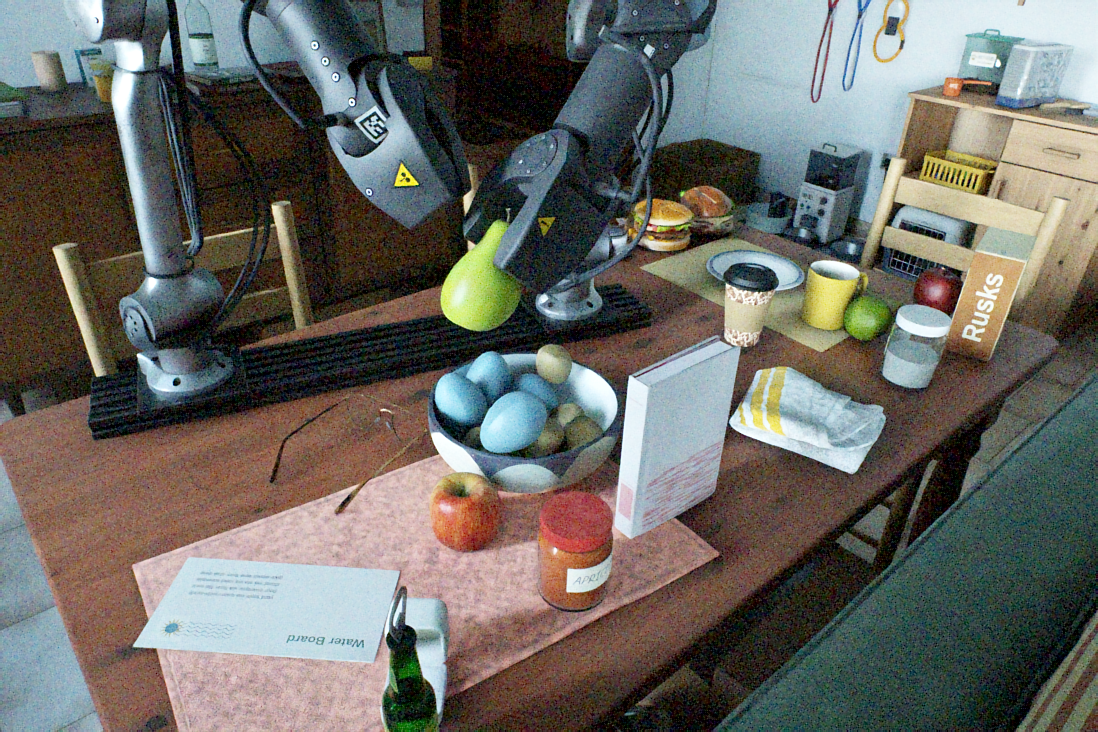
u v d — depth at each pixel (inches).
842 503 34.94
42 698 57.46
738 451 38.07
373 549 31.27
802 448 37.54
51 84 82.21
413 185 25.22
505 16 221.80
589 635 28.15
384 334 44.74
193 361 38.20
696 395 30.51
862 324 46.79
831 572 57.44
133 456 36.12
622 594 29.67
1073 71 112.63
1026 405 97.30
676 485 32.44
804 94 146.29
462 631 27.90
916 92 114.38
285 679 25.89
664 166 153.67
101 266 46.14
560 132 25.89
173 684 25.57
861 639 26.27
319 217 96.55
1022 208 60.94
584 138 26.03
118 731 24.25
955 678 24.83
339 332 47.12
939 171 117.00
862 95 137.76
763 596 31.01
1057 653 26.55
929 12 124.77
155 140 32.57
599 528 27.36
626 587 29.99
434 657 25.79
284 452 36.78
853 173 144.00
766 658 50.60
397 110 24.15
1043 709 21.33
